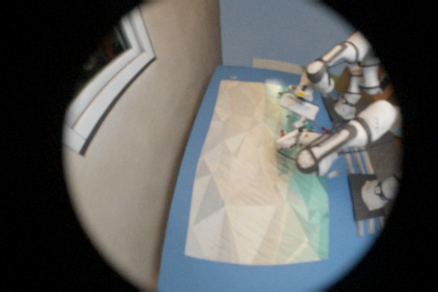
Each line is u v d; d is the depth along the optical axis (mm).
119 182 434
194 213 581
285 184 653
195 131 819
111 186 389
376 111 287
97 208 312
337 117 862
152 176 682
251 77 1133
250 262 468
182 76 896
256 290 397
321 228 527
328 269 415
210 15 1143
